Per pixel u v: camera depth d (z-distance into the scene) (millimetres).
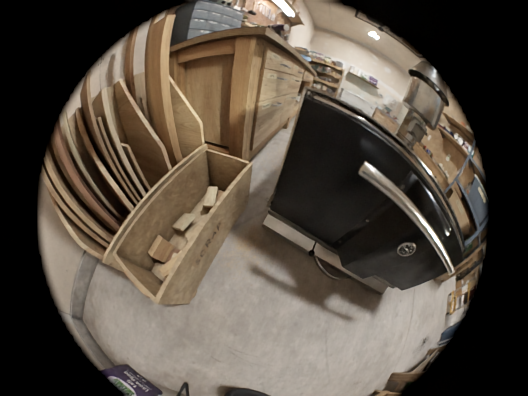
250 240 719
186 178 566
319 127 261
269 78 481
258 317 520
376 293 614
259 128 723
